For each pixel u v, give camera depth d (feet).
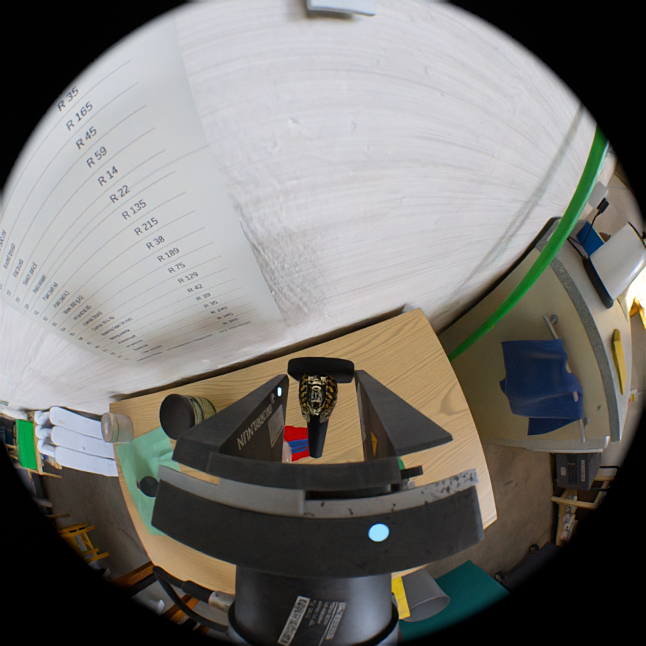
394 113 0.165
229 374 0.781
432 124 0.181
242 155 0.186
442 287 0.901
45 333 0.172
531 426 0.843
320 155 0.222
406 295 0.795
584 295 0.426
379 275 0.578
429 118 0.170
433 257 0.585
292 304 0.566
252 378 0.769
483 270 0.924
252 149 0.183
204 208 0.217
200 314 0.418
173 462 0.576
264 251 0.360
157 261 0.248
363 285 0.604
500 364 1.379
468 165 0.260
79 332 0.247
